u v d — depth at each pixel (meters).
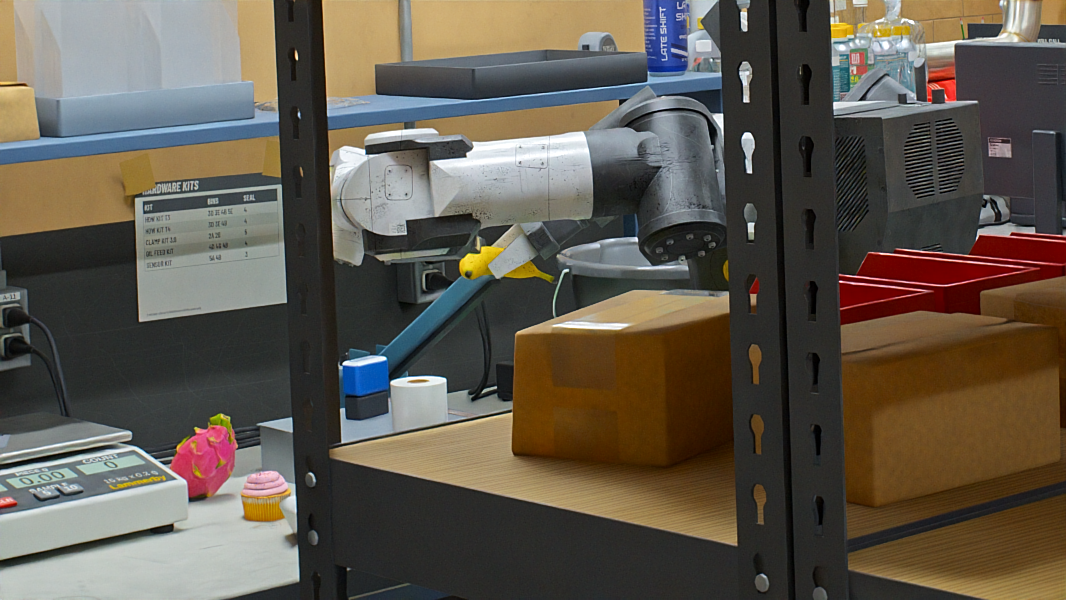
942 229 2.988
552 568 1.647
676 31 4.228
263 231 3.978
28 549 3.196
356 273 4.094
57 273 3.753
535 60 4.273
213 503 3.490
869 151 2.896
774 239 1.485
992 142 5.628
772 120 1.480
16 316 3.624
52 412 3.753
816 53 1.452
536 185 2.830
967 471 1.665
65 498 3.244
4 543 3.174
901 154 2.911
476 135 4.242
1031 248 2.197
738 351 1.512
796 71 1.464
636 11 4.460
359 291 4.099
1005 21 6.837
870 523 1.578
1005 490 1.649
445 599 4.223
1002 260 2.084
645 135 2.868
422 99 3.948
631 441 1.758
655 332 1.751
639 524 1.587
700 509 1.628
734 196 1.506
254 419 3.977
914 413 1.632
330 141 4.056
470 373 4.246
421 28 4.165
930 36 12.333
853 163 2.909
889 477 1.621
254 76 3.963
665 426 1.746
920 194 2.939
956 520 1.574
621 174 2.846
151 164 3.850
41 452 3.331
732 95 1.501
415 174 2.846
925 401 1.638
